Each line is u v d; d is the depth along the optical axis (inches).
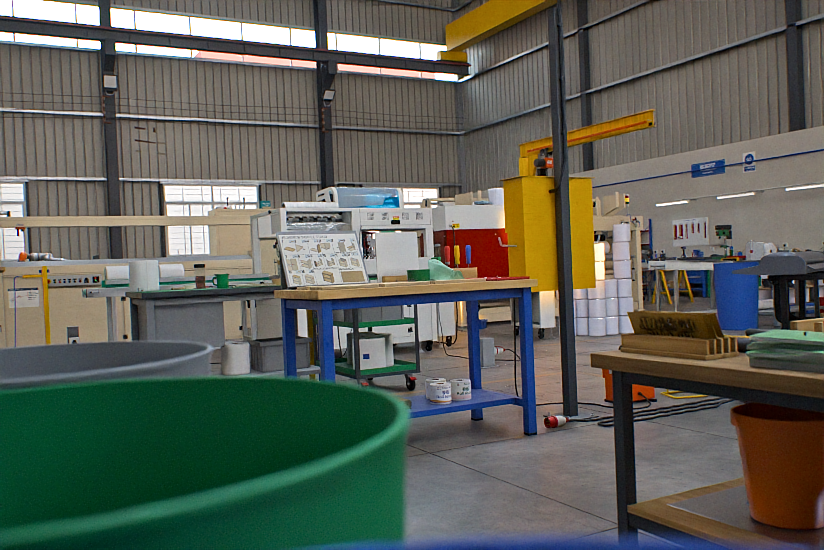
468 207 339.34
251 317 301.19
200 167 857.49
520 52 898.38
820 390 62.99
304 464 29.17
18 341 336.47
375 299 141.43
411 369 220.83
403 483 21.14
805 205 588.11
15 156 771.10
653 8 719.51
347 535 17.00
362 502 17.52
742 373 69.47
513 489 120.43
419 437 160.18
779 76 609.67
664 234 711.59
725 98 654.68
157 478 31.19
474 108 987.12
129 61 821.61
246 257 396.40
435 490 121.69
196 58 848.30
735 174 641.52
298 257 154.40
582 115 801.02
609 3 769.29
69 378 33.81
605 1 773.75
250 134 883.33
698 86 678.65
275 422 30.00
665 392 198.65
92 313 350.68
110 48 771.19
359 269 159.02
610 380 188.41
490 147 961.94
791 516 75.31
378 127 960.21
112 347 51.28
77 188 797.09
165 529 13.66
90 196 802.69
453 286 147.72
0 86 765.18
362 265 159.80
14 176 763.60
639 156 743.29
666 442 146.69
